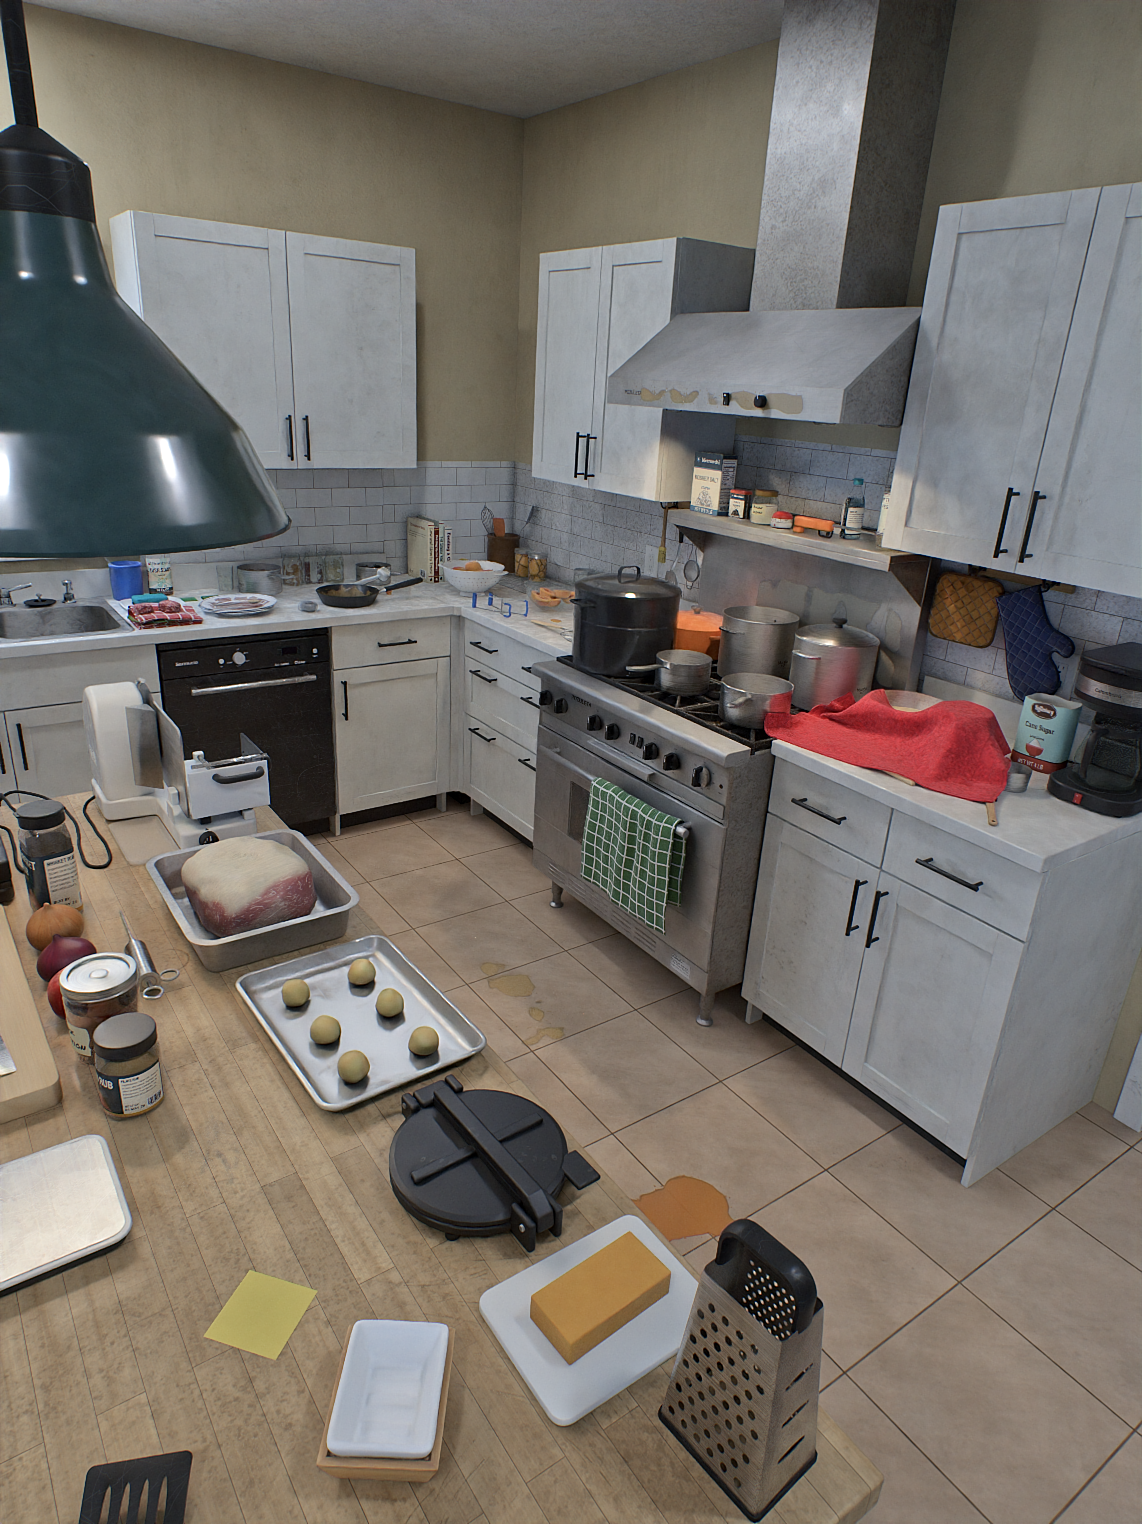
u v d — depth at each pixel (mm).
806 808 2422
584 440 3434
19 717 3027
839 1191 2289
